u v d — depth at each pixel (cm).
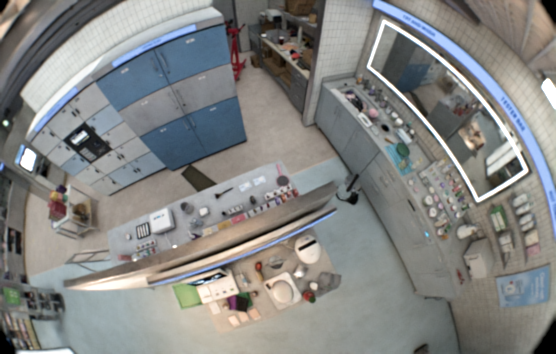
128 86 122.6
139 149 203.1
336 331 161.3
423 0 79.0
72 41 72.9
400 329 149.3
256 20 361.2
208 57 143.2
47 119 83.8
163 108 165.0
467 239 121.4
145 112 156.1
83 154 149.9
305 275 134.5
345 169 264.7
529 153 43.2
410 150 174.3
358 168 230.0
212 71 158.3
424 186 153.7
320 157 274.2
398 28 125.1
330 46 175.3
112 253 122.0
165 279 75.3
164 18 124.7
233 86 185.9
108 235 129.9
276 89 348.6
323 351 148.1
